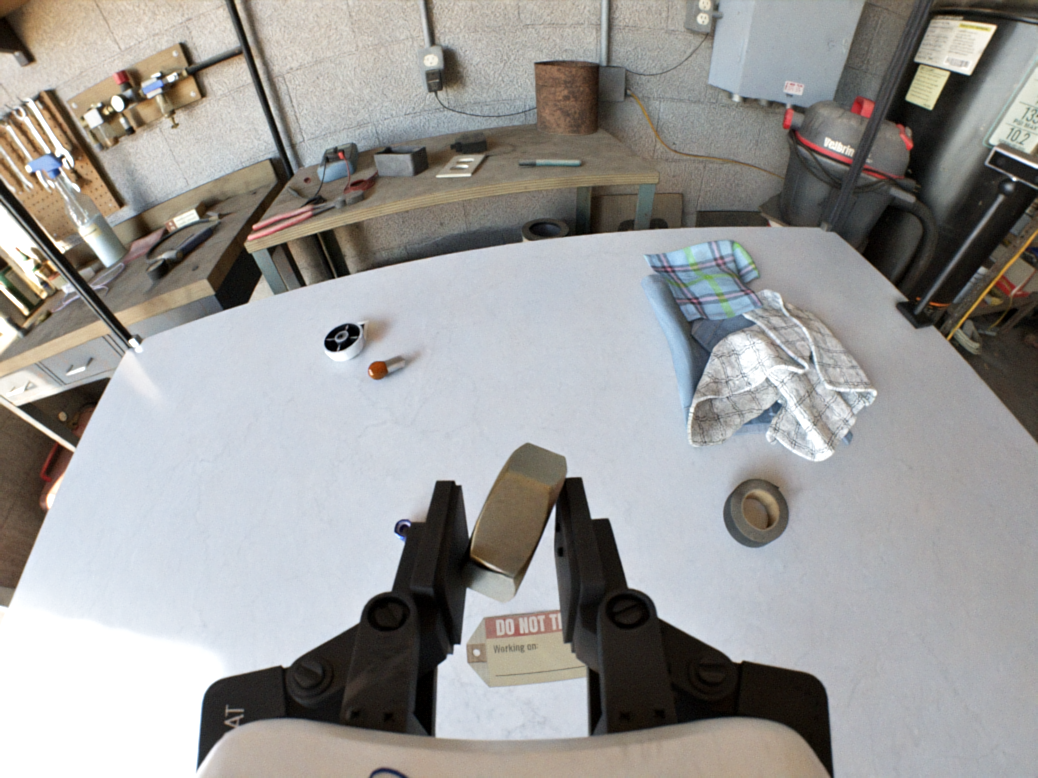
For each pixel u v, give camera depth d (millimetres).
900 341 437
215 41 567
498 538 88
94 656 234
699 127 962
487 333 488
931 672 188
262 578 306
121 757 181
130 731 196
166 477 379
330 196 668
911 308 468
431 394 434
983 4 344
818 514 305
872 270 556
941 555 248
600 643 64
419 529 101
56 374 663
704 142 1003
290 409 434
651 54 783
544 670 255
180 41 537
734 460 355
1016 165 244
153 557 312
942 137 540
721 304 481
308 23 607
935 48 471
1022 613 190
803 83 706
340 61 700
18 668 210
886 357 420
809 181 691
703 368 418
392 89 789
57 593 271
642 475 356
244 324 553
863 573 260
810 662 224
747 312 463
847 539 283
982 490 276
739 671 59
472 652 268
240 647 262
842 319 472
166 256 635
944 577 234
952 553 246
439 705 241
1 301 576
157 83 540
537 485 92
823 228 640
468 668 260
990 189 509
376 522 344
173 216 779
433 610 77
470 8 659
